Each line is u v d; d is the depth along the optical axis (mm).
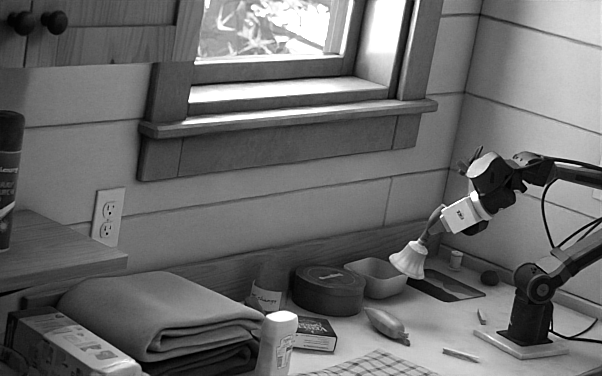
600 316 3429
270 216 3159
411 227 3557
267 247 3183
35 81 2548
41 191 2632
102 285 2667
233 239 3086
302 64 3270
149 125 2753
